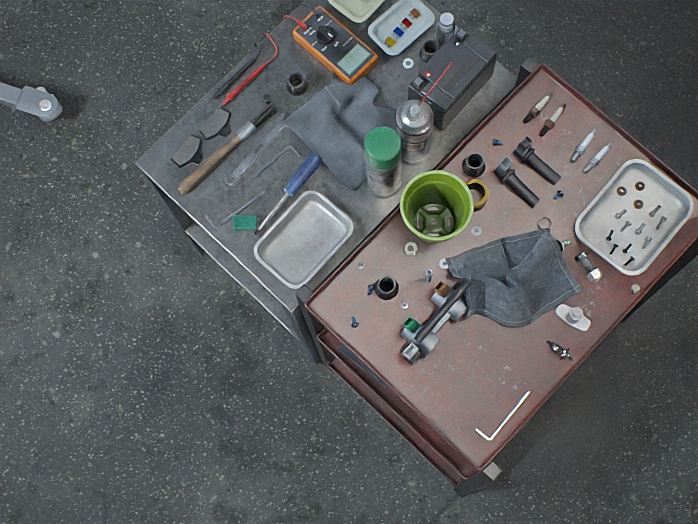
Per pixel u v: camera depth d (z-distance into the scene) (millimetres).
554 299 1853
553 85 1948
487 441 1805
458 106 2045
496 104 2093
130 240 2750
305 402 2634
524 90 1948
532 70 1943
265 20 2876
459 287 1792
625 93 2784
